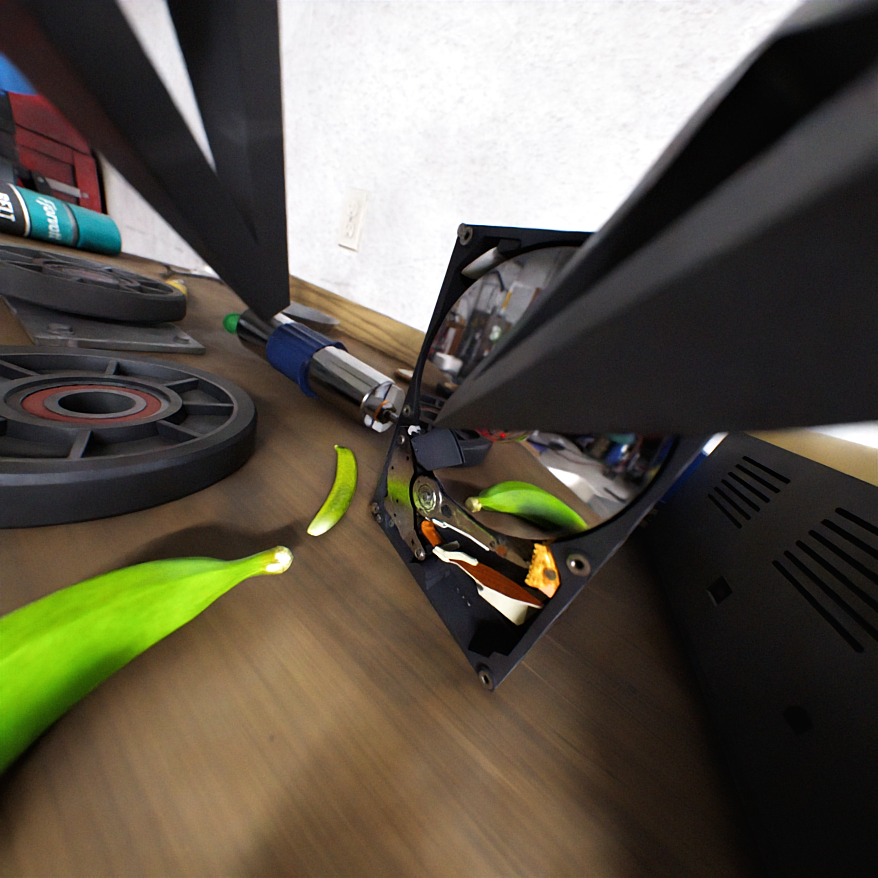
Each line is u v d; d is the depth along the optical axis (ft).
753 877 0.280
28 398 0.418
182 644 0.286
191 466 0.414
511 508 0.318
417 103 1.597
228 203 0.171
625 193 1.232
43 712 0.192
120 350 0.756
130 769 0.214
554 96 1.288
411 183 1.707
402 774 0.259
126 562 0.332
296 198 2.193
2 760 0.174
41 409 0.409
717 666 0.391
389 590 0.415
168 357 0.815
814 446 0.441
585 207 1.311
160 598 0.257
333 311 2.132
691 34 1.053
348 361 0.801
